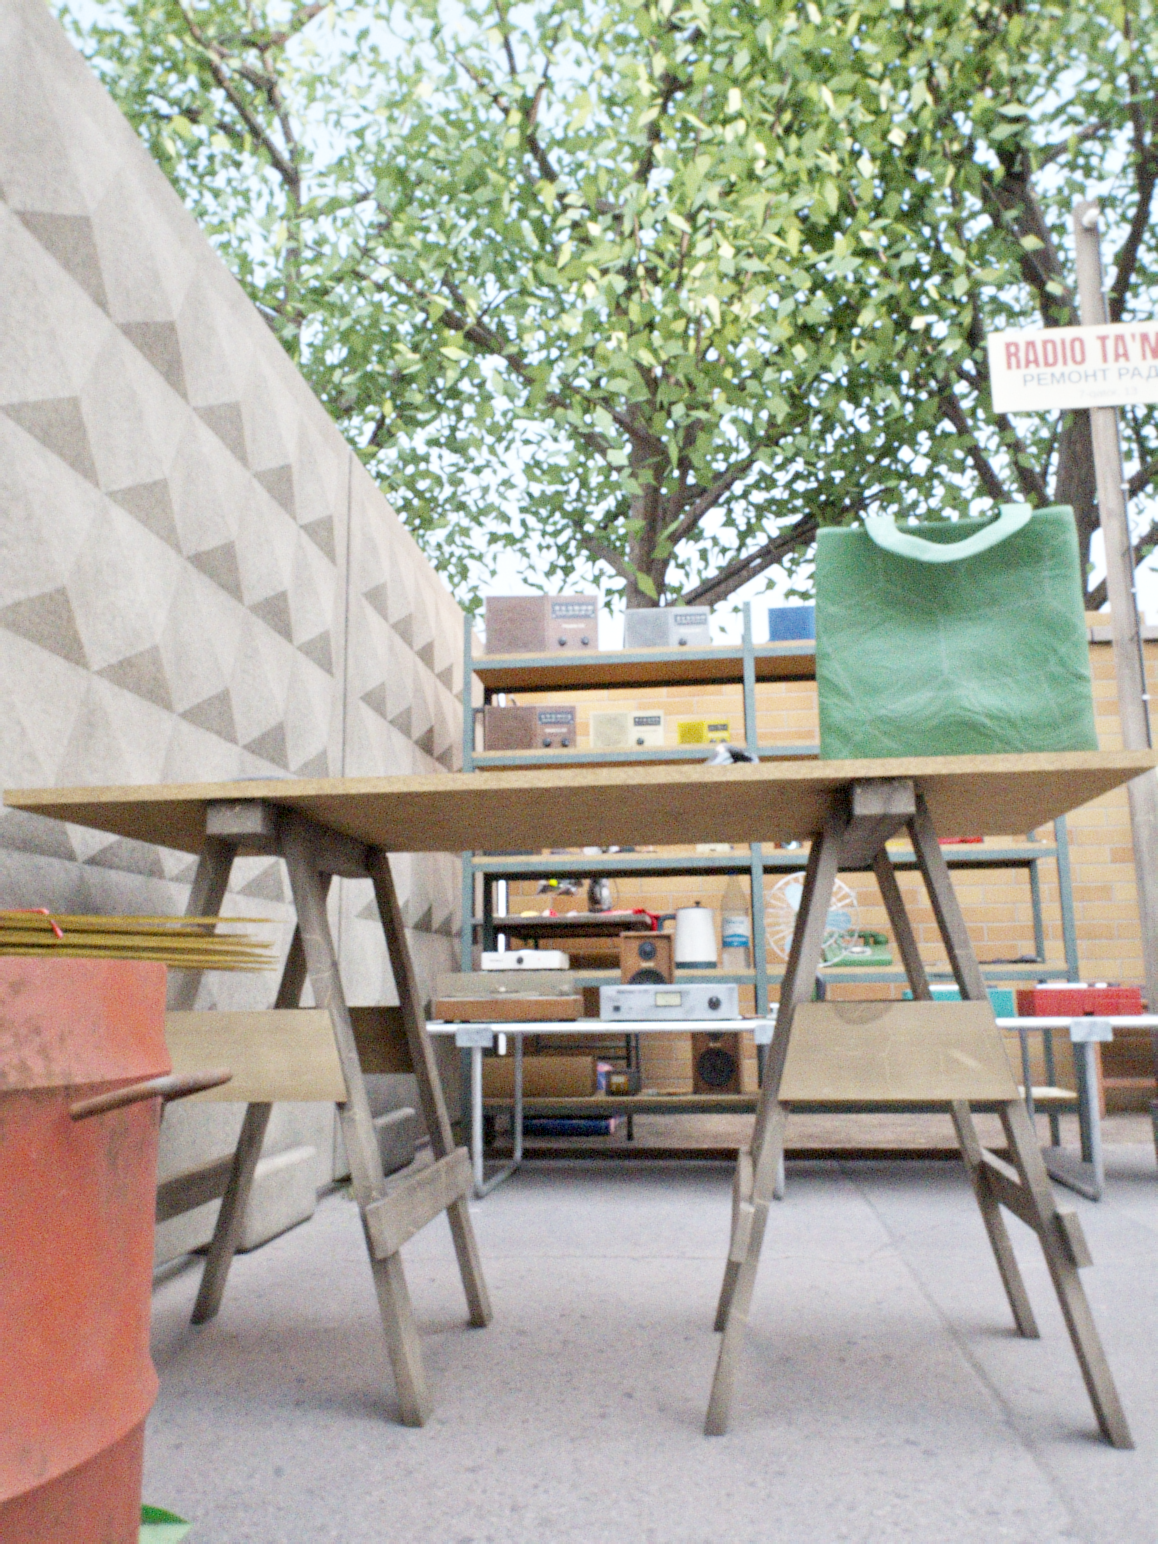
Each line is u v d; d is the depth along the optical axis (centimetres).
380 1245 139.5
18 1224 66.5
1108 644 508.4
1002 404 337.4
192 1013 148.3
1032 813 170.1
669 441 672.8
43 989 69.4
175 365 219.0
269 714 256.9
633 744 386.6
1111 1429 129.4
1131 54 684.7
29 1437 65.9
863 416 849.1
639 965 333.6
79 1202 70.6
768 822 175.5
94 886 185.8
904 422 735.4
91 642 188.1
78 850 182.2
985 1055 136.6
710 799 153.7
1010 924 492.8
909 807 138.0
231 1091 146.1
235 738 242.8
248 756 250.0
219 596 237.5
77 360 182.4
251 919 102.1
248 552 254.0
